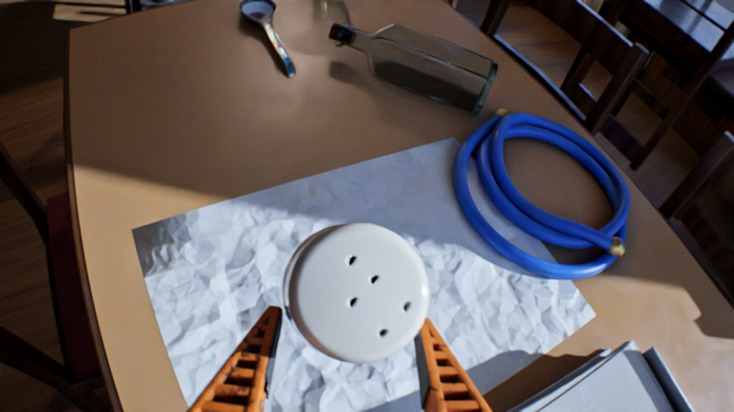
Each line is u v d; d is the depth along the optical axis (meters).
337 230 0.139
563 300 0.469
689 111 2.139
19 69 1.604
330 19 0.753
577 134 0.647
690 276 0.529
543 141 0.643
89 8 1.987
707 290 0.518
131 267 0.402
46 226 0.722
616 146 1.354
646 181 1.867
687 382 0.420
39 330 0.980
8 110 1.442
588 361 0.419
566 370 0.415
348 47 0.703
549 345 0.431
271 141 0.541
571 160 0.629
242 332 0.387
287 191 0.497
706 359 0.444
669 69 1.841
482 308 0.447
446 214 0.518
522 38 2.487
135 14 0.683
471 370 0.402
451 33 0.800
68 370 0.570
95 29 0.641
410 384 0.384
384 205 0.510
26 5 1.941
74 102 0.526
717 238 1.084
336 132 0.571
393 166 0.551
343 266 0.135
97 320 0.361
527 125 0.660
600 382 0.356
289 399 0.357
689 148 2.175
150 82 0.574
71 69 0.568
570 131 0.648
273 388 0.360
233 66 0.624
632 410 0.340
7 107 1.451
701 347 0.455
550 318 0.452
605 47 0.772
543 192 0.573
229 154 0.516
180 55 0.623
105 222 0.426
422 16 0.823
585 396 0.345
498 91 0.704
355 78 0.652
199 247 0.432
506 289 0.467
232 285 0.414
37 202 0.705
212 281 0.412
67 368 0.570
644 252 0.540
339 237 0.138
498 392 0.391
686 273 0.531
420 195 0.529
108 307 0.371
